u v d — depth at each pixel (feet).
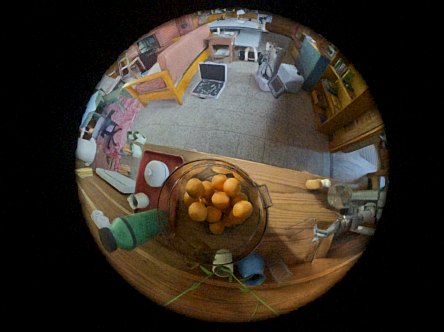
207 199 1.117
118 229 0.453
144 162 1.318
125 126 4.446
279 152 4.151
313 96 4.397
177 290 0.482
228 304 0.444
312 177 1.314
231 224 1.067
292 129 4.332
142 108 4.627
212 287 0.657
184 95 4.660
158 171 1.068
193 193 0.850
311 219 1.213
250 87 4.722
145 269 0.555
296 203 1.259
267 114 4.438
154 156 1.341
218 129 4.301
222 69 3.853
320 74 3.252
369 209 0.773
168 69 2.615
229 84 4.755
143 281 0.391
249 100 4.563
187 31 4.304
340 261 0.767
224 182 1.072
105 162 3.238
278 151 4.157
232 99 4.568
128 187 2.343
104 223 0.667
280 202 1.265
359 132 2.171
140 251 0.792
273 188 1.295
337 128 3.454
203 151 4.151
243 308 0.399
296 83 3.902
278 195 1.280
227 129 4.300
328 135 4.259
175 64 2.794
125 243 0.444
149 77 2.555
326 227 1.175
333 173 4.003
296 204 1.256
